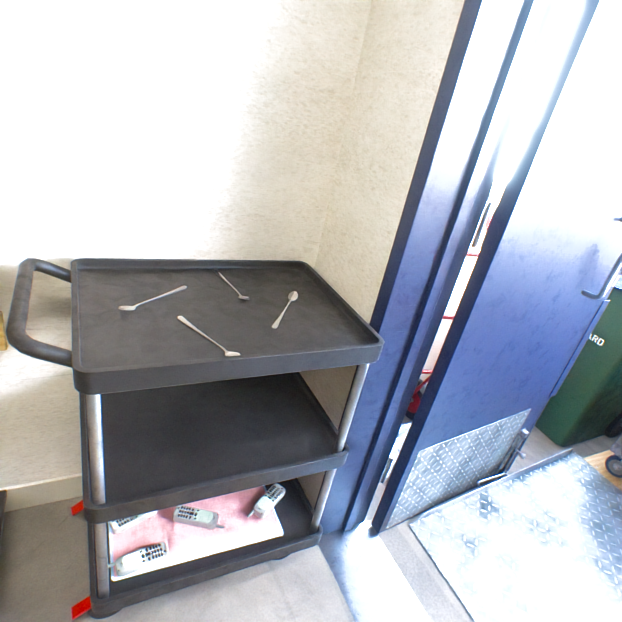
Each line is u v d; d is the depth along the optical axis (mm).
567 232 1211
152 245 1178
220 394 1322
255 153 1172
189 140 1086
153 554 1186
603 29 883
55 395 1277
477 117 933
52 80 915
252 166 1187
